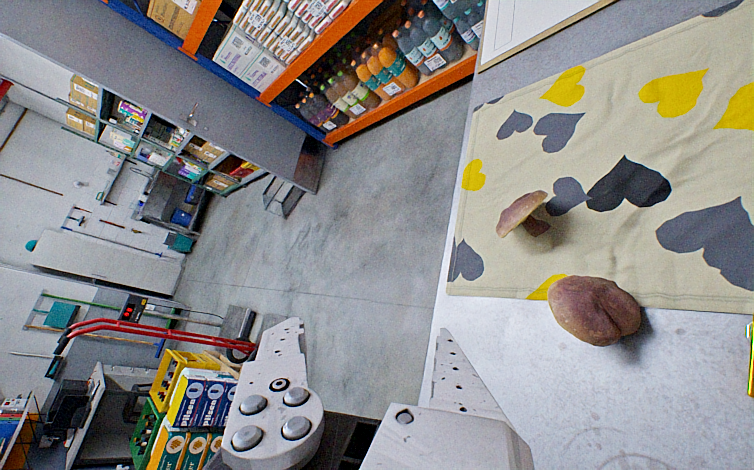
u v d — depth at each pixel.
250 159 2.456
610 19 0.332
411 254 1.722
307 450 0.069
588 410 0.233
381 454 0.068
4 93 4.019
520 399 0.267
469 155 0.405
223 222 4.735
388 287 1.760
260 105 2.590
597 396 0.232
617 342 0.235
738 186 0.218
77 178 4.974
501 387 0.281
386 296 1.746
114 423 3.177
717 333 0.201
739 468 0.178
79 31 1.883
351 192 2.401
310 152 2.839
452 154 1.768
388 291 1.749
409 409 0.080
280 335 0.134
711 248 0.216
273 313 2.611
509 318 0.298
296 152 2.743
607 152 0.286
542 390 0.258
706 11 0.270
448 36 1.689
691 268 0.220
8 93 4.353
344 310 1.964
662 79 0.275
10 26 1.690
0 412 2.561
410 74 1.950
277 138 2.643
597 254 0.263
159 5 1.863
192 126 2.214
